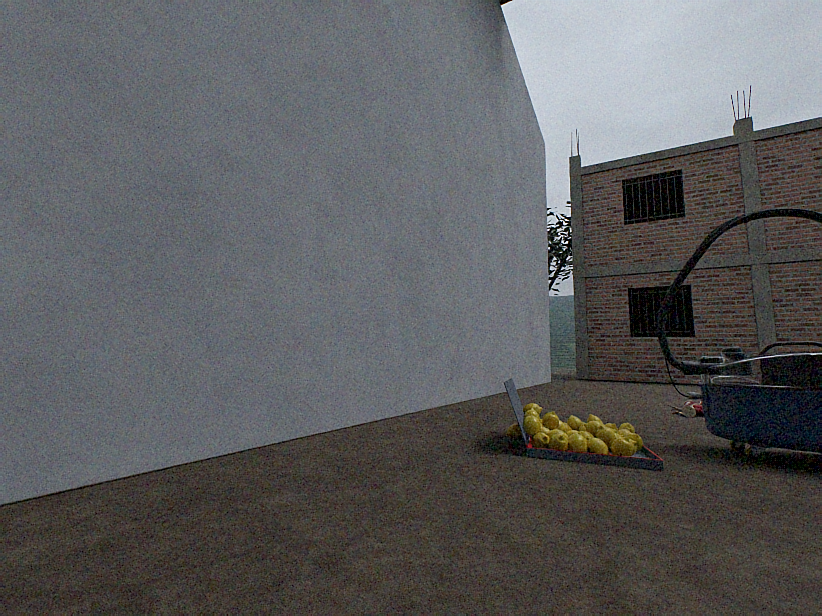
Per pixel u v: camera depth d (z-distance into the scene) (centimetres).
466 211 321.9
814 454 141.7
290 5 149.0
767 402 121.8
